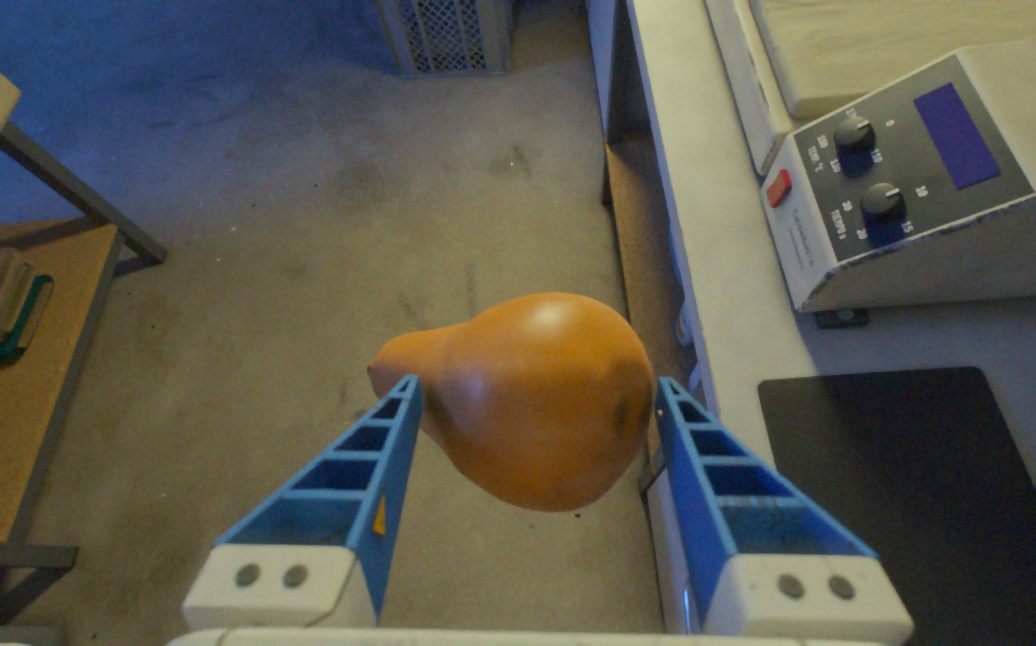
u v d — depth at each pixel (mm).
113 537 1273
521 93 1796
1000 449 419
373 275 1531
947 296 455
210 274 1584
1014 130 361
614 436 148
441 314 1457
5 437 1192
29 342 1294
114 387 1448
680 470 136
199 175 1763
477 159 1686
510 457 138
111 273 1434
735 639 84
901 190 395
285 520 121
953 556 391
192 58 2032
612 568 1150
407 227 1595
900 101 415
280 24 2075
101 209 1404
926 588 384
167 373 1453
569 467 140
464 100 1805
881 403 443
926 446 425
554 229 1545
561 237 1531
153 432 1381
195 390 1423
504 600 1142
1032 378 445
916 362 460
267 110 1870
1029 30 489
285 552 104
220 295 1548
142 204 1730
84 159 1845
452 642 83
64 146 1882
